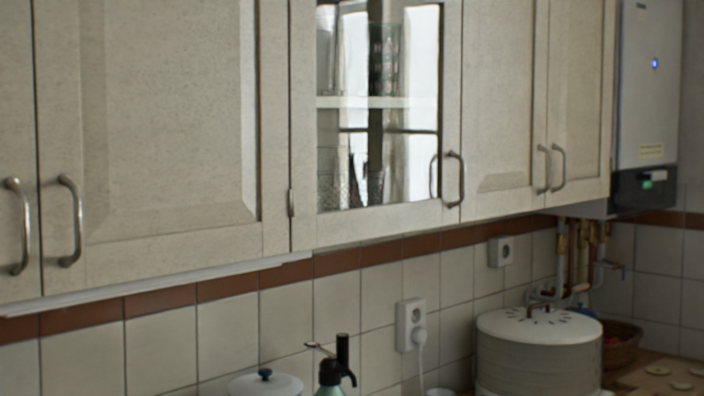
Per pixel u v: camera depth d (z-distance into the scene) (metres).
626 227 2.573
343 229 1.323
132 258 1.034
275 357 1.655
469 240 2.147
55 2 0.936
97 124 0.989
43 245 0.944
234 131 1.144
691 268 2.440
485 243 2.205
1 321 1.231
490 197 1.639
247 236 1.173
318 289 1.736
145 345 1.423
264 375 1.459
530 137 1.751
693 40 2.400
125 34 1.007
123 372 1.394
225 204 1.142
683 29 2.418
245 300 1.587
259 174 1.188
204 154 1.108
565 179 1.797
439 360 2.083
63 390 1.314
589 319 2.034
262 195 1.189
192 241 1.101
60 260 0.961
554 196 1.834
